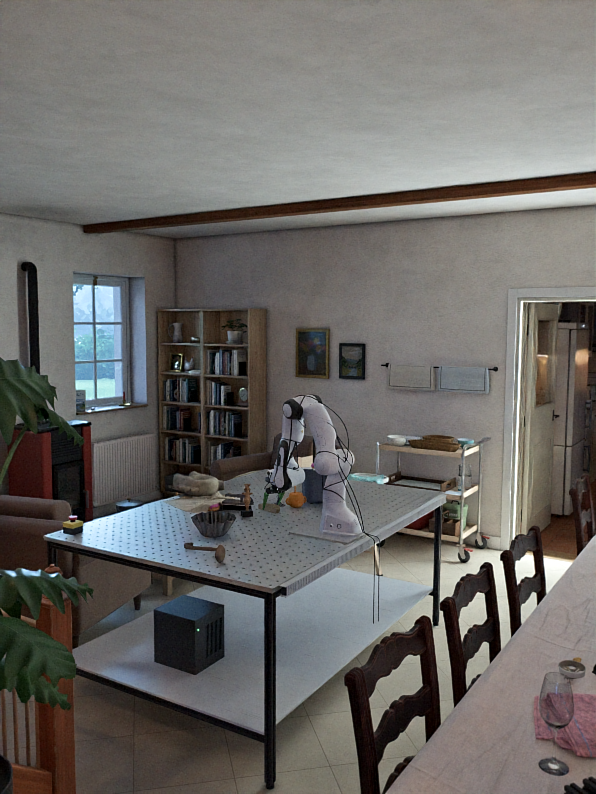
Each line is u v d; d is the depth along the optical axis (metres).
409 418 6.294
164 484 7.599
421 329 6.171
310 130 3.334
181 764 3.032
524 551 3.056
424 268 6.114
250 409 6.873
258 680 3.279
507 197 5.062
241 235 7.116
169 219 6.001
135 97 2.858
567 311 8.267
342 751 3.129
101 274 6.931
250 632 3.789
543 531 6.481
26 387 2.064
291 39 2.270
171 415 7.499
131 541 3.365
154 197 5.118
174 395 7.469
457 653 2.332
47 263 6.262
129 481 7.038
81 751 3.122
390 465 6.428
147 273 7.277
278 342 6.976
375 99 2.871
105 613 4.168
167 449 7.528
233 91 2.780
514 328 5.732
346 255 6.505
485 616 4.585
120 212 5.815
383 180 4.483
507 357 5.780
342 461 3.475
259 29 2.194
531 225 5.612
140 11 2.071
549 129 3.301
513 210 5.635
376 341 6.409
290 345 6.904
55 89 2.764
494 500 5.940
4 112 3.069
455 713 1.964
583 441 7.247
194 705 3.062
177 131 3.361
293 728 3.306
